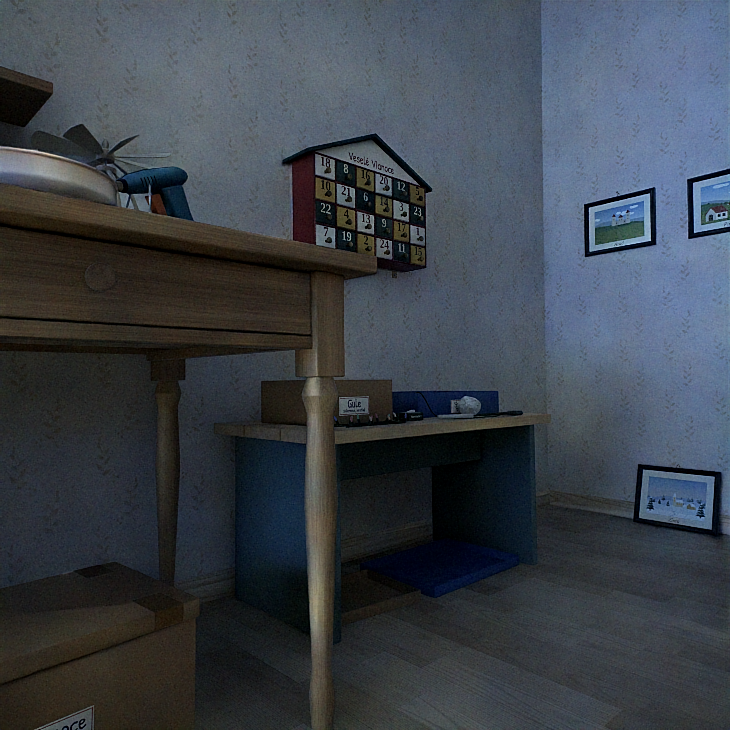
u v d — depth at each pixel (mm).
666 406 2311
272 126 1712
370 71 1986
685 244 2271
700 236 2224
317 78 1831
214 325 832
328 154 1716
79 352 1262
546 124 2706
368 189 1802
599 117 2526
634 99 2422
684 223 2275
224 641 1282
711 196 2204
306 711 1009
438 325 2187
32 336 678
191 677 959
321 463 953
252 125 1666
